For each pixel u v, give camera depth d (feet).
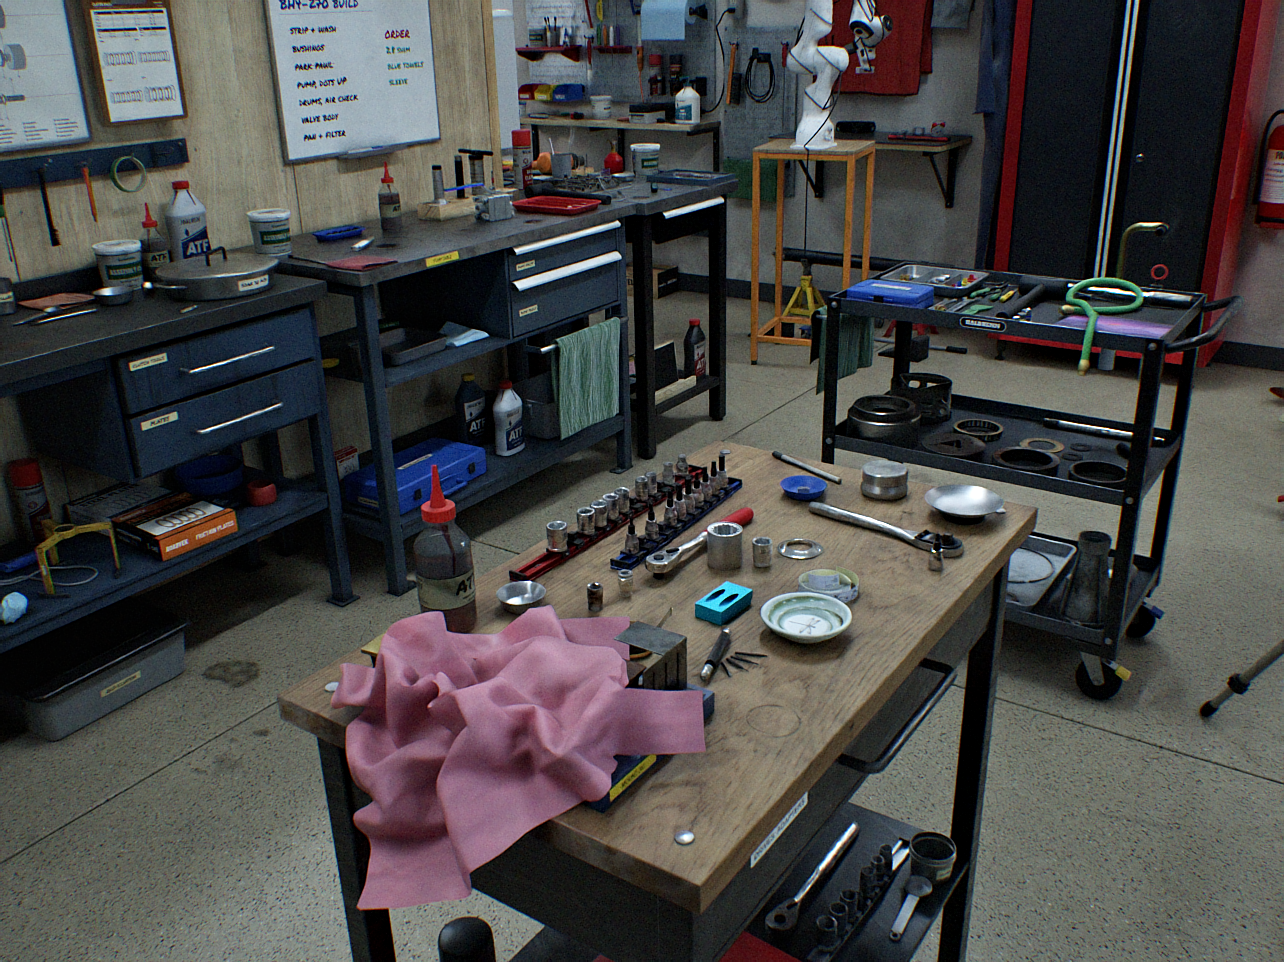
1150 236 14.940
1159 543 9.309
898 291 8.583
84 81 8.932
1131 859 7.041
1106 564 8.488
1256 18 13.476
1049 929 6.530
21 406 9.039
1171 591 10.183
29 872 7.146
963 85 17.148
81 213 9.128
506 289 10.807
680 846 3.068
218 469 10.363
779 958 4.756
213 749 8.317
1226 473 12.641
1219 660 9.113
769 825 3.227
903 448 8.721
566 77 21.017
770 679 3.813
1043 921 6.588
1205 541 11.091
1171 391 15.274
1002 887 6.850
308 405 9.451
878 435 8.886
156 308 8.553
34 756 8.277
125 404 8.106
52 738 8.416
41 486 8.956
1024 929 6.535
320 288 9.249
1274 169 14.754
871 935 5.211
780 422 14.485
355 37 10.937
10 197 8.646
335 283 9.539
